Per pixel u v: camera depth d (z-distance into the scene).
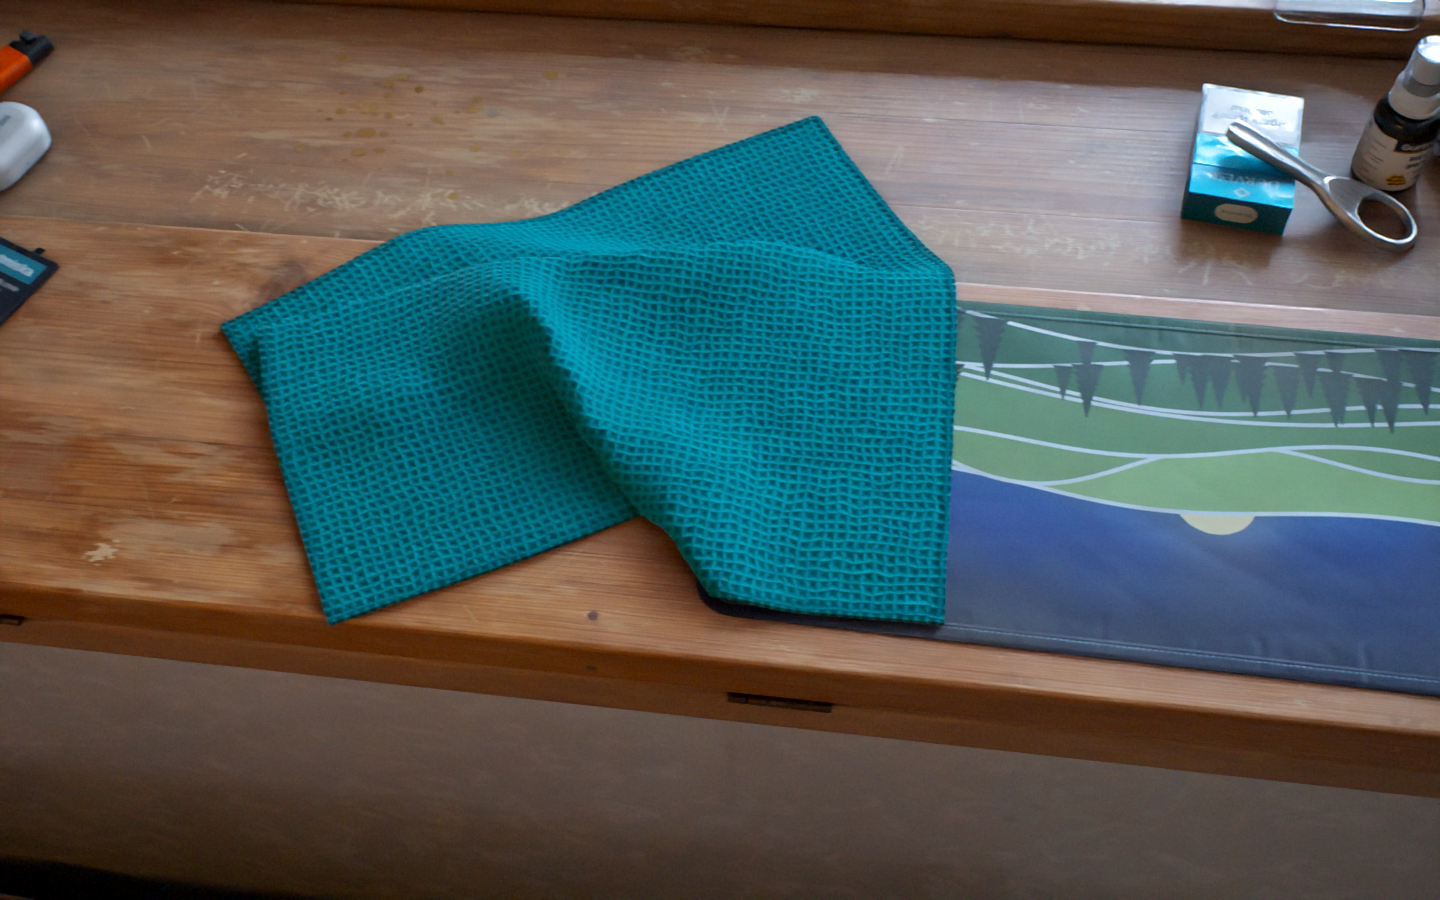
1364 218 0.921
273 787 1.068
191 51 1.064
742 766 0.921
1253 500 0.780
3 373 0.875
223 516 0.814
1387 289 0.892
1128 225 0.929
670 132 0.995
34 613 0.819
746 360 0.843
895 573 0.767
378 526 0.801
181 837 1.190
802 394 0.829
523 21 1.060
